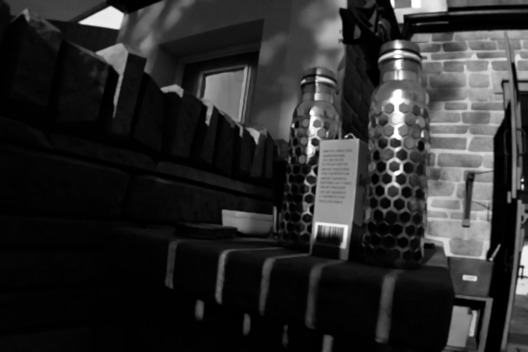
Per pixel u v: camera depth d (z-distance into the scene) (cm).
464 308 221.3
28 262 40.1
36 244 40.9
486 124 240.8
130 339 55.1
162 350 47.9
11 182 37.3
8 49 38.3
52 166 42.3
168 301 48.5
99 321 52.3
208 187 78.1
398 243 35.0
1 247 37.7
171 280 40.3
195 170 70.2
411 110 36.4
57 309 43.6
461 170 246.7
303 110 49.8
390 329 27.4
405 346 26.7
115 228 47.8
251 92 216.8
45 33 40.7
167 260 41.0
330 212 41.7
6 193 36.9
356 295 29.4
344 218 40.4
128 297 54.2
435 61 267.2
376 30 65.5
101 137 51.6
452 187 248.5
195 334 45.3
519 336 224.5
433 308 25.9
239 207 86.3
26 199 39.3
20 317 38.4
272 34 183.7
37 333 40.5
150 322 49.8
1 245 38.6
